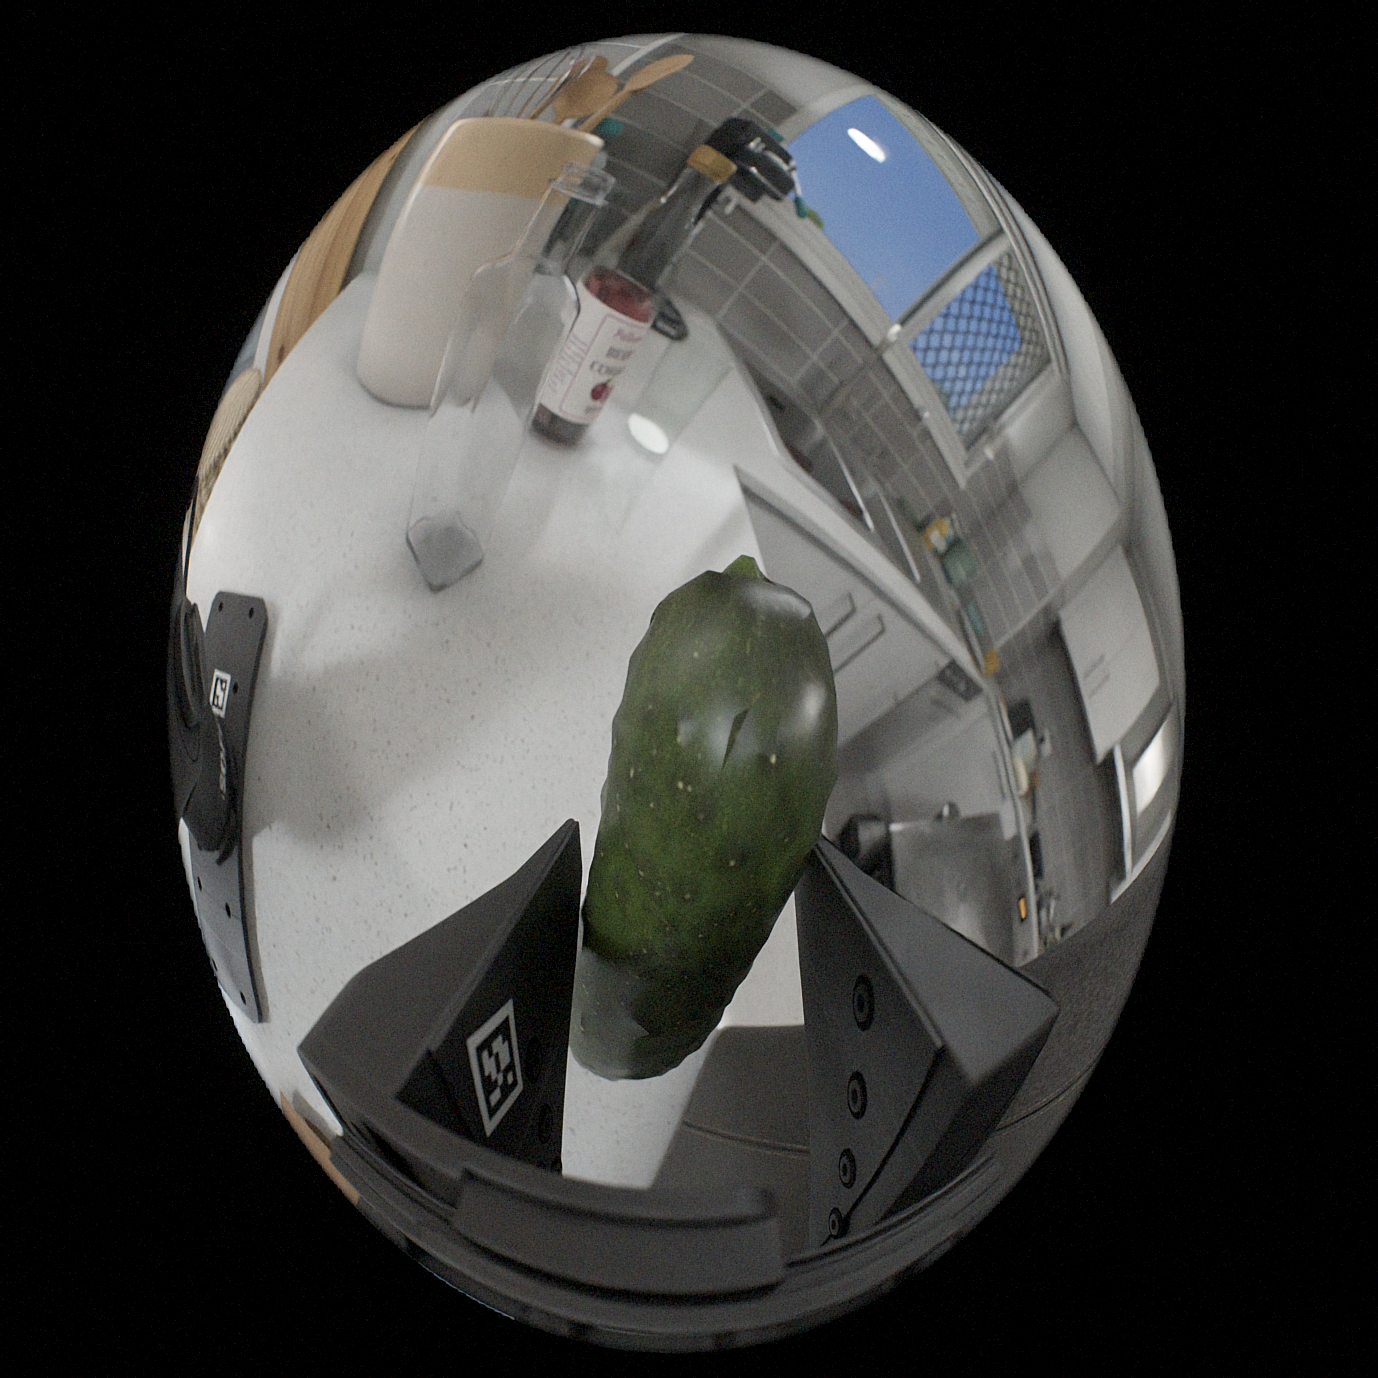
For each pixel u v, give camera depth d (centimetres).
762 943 8.6
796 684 6.8
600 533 34.8
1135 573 95.8
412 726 20.2
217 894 6.4
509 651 25.8
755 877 7.2
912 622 101.7
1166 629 58.0
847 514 82.5
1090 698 122.6
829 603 89.9
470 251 18.5
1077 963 6.5
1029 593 141.4
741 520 50.5
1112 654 107.8
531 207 18.5
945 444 126.7
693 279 83.4
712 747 6.6
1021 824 136.5
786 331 97.1
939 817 117.4
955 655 117.8
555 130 12.6
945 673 131.7
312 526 18.4
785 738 6.7
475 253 18.9
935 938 5.1
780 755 6.6
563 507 33.3
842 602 90.3
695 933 7.5
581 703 27.8
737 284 85.3
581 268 60.1
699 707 6.7
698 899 7.2
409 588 22.6
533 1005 6.5
